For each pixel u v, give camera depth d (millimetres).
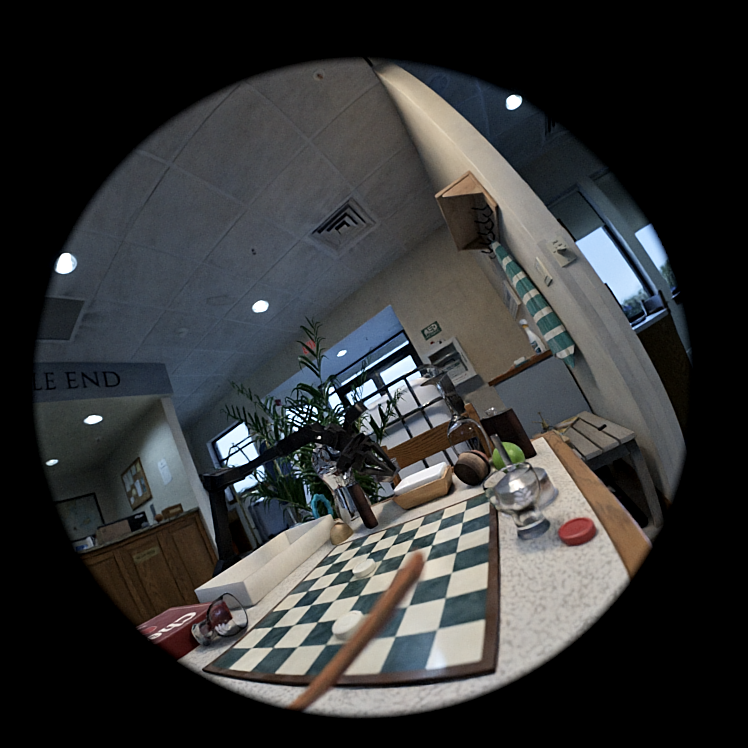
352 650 106
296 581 484
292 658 247
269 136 1519
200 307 2641
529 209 1080
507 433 541
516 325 2959
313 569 492
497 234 1485
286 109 1406
